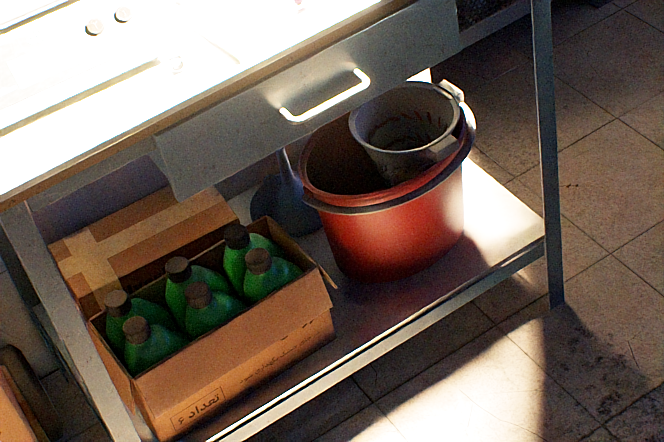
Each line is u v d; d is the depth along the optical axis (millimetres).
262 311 1865
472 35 2689
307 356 2003
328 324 1990
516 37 2867
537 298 2275
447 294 2056
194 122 1520
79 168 1462
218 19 1592
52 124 1500
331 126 2075
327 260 2159
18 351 2146
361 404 2166
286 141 1625
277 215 2219
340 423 2145
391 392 2174
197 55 1554
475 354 2204
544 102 1902
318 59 1575
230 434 1934
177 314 1913
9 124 1492
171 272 1867
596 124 2599
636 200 2416
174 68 1531
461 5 2630
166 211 2115
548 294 2219
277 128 1603
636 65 2719
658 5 2865
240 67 1520
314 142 2051
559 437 2046
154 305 1901
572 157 2537
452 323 2266
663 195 2414
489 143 2612
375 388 2186
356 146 2135
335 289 2105
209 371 1849
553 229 2109
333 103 1580
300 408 2182
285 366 1983
